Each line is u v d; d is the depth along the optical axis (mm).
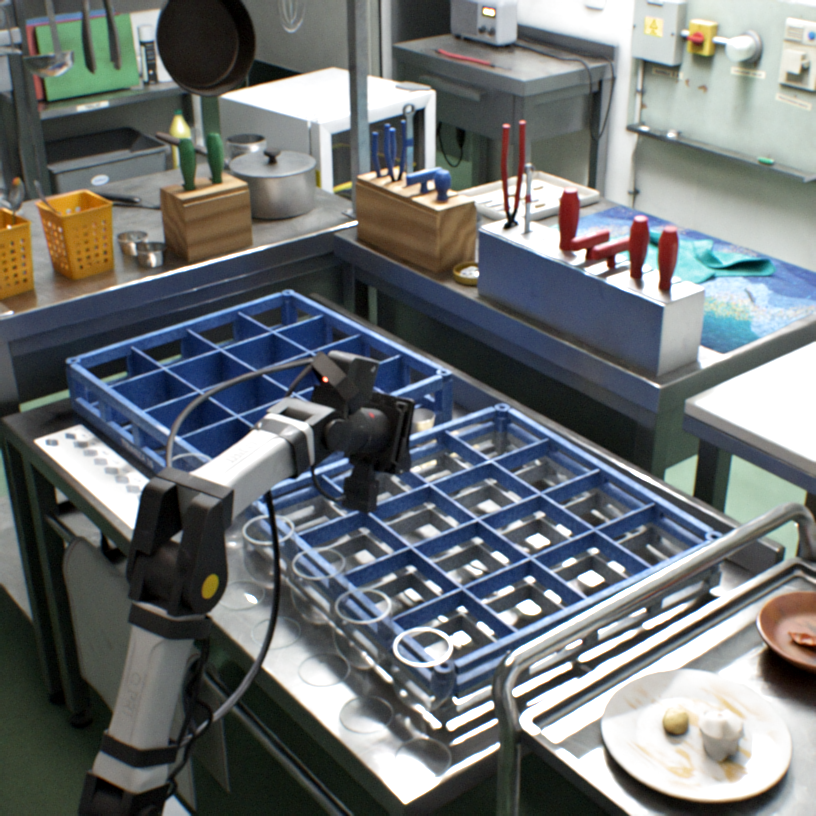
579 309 2110
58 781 2464
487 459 1965
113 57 2315
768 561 1811
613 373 2054
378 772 1495
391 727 1563
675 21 3664
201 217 2442
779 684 1420
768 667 1446
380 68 6235
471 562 1841
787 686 1417
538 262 2157
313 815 2382
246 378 1508
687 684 1403
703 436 1936
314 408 1466
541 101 3840
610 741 1319
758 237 3732
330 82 3907
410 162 2444
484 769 1525
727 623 1518
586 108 4018
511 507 1846
